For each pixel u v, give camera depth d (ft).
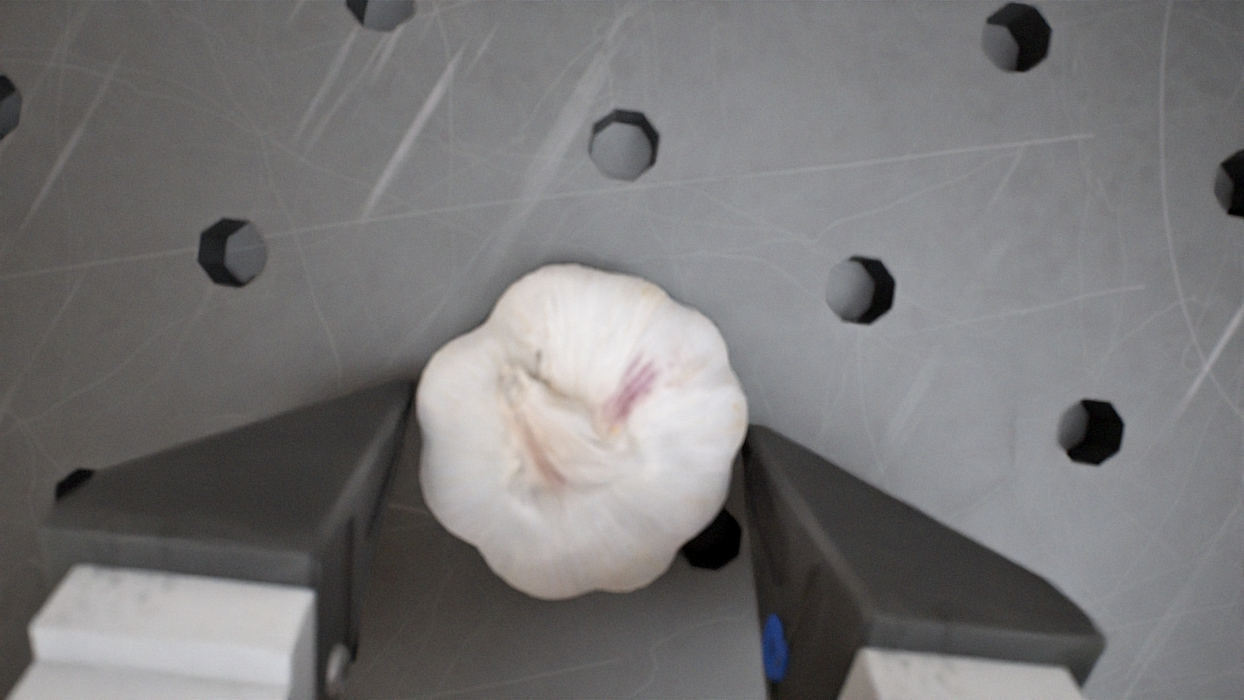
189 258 0.514
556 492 0.375
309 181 0.512
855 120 0.513
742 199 0.515
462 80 0.510
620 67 0.510
